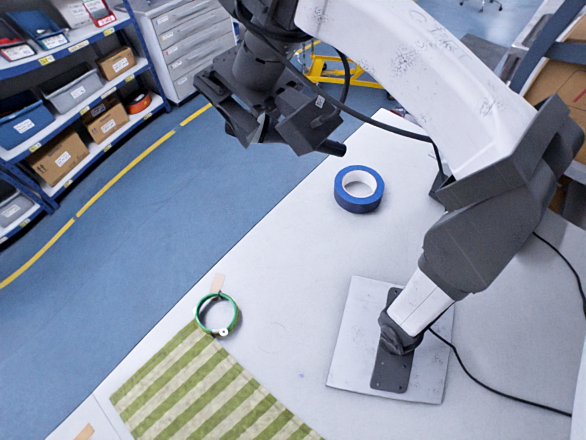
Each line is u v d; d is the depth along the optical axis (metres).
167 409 0.481
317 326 0.568
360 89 2.391
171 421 0.469
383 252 0.642
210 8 1.930
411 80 0.164
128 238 1.738
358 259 0.637
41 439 1.138
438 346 0.510
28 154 1.550
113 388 0.503
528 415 0.434
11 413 1.204
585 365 0.276
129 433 0.456
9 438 1.154
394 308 0.384
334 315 0.578
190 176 1.967
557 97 0.143
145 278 1.591
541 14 1.497
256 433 0.460
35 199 1.727
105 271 1.622
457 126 0.156
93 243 1.734
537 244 0.620
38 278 1.609
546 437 0.418
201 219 1.779
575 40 0.496
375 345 0.524
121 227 1.786
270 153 2.028
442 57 0.141
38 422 1.174
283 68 0.300
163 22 1.722
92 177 2.064
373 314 0.555
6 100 1.561
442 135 0.170
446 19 3.481
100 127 1.982
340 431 0.459
